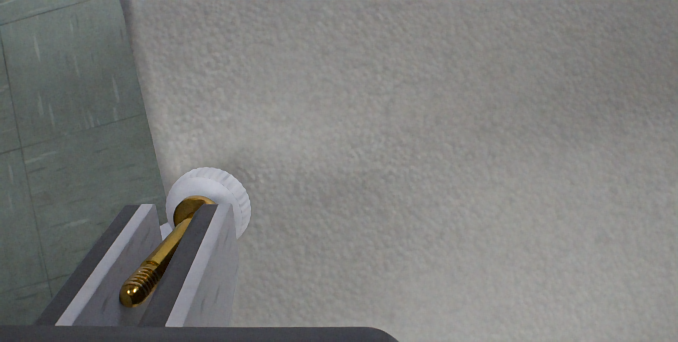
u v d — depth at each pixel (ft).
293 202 0.716
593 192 0.728
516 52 0.753
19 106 3.186
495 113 0.740
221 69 0.738
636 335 0.703
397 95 0.739
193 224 0.435
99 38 3.256
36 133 3.166
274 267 0.703
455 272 0.709
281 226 0.711
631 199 0.728
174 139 0.723
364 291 0.702
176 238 0.458
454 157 0.730
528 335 0.700
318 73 0.741
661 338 0.703
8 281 3.044
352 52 0.746
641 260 0.717
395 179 0.723
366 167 0.725
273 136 0.727
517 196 0.725
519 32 0.757
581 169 0.732
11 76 3.210
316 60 0.743
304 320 0.695
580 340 0.700
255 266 0.703
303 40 0.747
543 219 0.721
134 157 3.162
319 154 0.725
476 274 0.709
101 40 3.255
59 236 3.088
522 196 0.725
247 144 0.725
